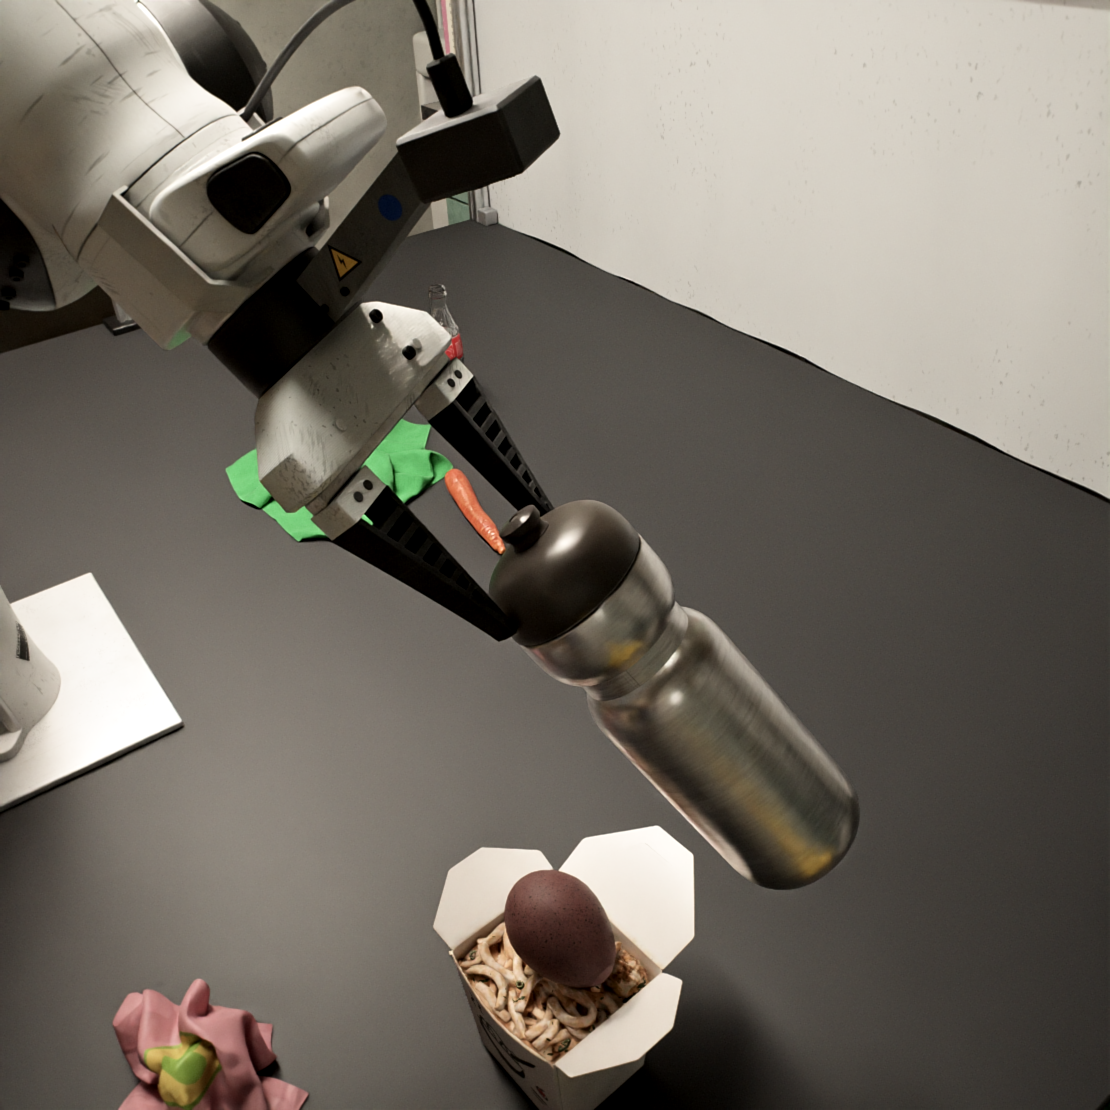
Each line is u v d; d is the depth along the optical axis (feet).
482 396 1.631
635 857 2.244
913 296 4.371
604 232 5.904
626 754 1.606
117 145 1.227
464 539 3.954
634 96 5.292
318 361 1.376
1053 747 3.003
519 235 6.569
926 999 2.403
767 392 4.784
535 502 1.636
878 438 4.421
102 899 2.717
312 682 3.356
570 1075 1.893
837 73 4.250
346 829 2.875
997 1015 2.362
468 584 1.450
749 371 4.958
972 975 2.446
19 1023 2.440
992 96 3.753
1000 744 3.022
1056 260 3.785
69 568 3.910
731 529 3.935
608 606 1.452
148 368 5.263
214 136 1.273
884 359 4.621
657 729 1.524
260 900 2.699
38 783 3.014
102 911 2.687
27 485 4.404
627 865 2.240
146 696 3.293
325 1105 2.264
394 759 3.076
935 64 3.871
